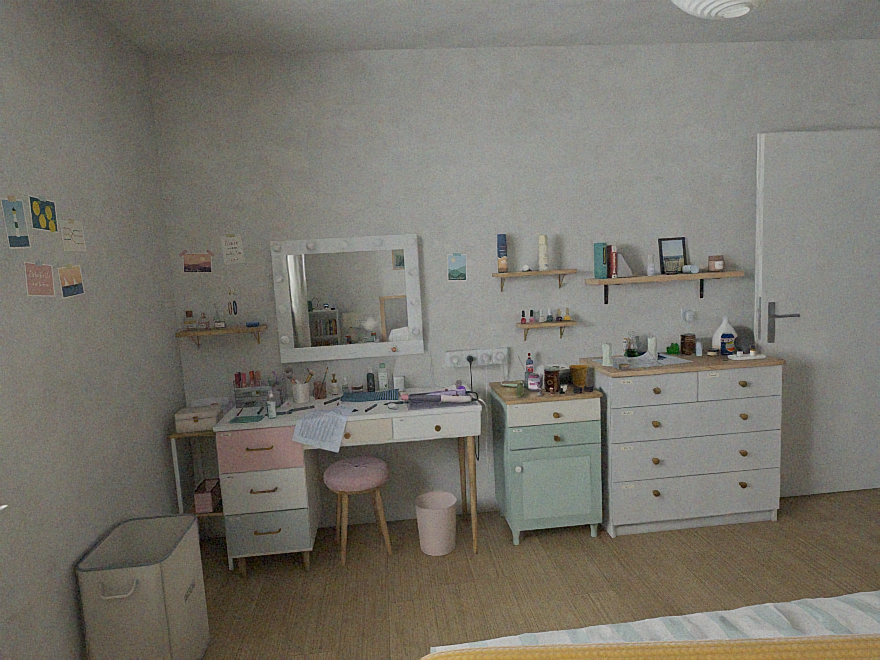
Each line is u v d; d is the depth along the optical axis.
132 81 2.570
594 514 2.797
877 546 2.622
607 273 3.005
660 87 3.018
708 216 3.128
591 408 2.730
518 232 3.037
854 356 3.106
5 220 1.628
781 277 3.011
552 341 3.127
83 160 2.090
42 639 1.672
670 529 2.880
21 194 1.712
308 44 2.743
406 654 2.073
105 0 2.201
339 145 2.896
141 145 2.623
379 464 2.778
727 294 3.192
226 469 2.536
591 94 2.988
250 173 2.871
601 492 2.787
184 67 2.783
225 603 2.456
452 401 2.649
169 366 2.783
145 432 2.463
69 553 1.837
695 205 3.113
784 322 3.043
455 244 3.013
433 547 2.746
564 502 2.770
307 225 2.928
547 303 3.099
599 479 2.778
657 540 2.786
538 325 2.975
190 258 2.891
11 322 1.627
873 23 2.875
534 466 2.733
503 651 1.183
